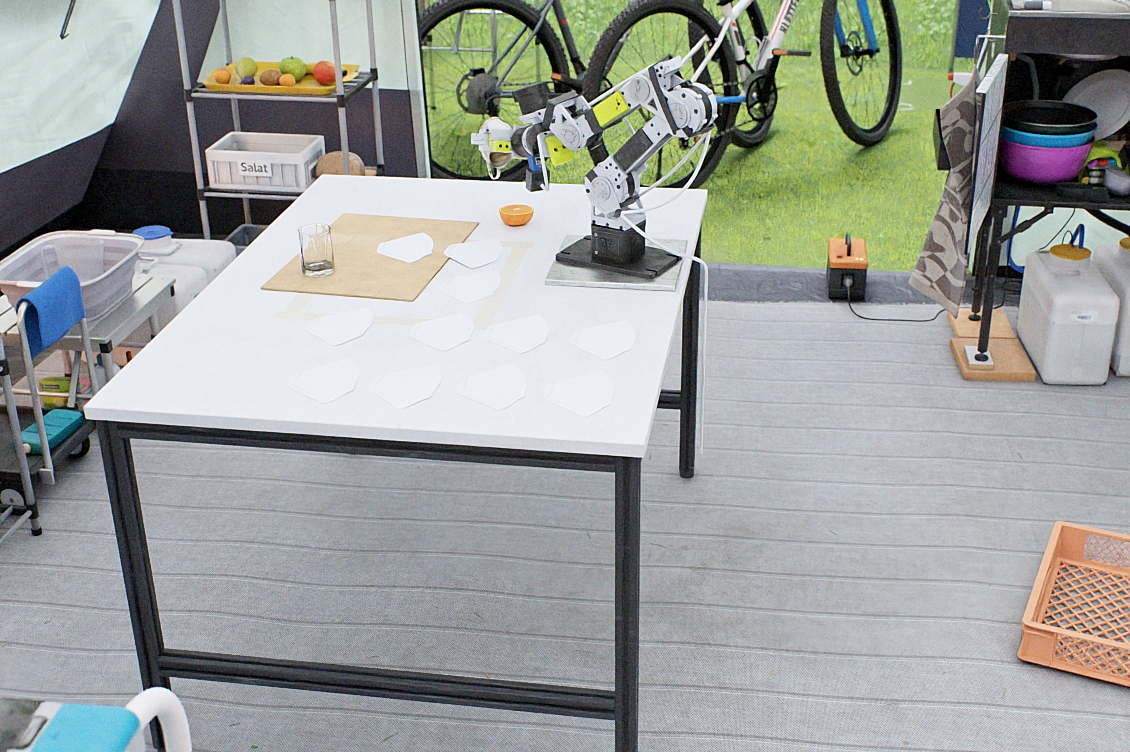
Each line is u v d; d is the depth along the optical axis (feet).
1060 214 14.328
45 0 12.785
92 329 11.500
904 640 9.255
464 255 9.134
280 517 10.734
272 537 10.481
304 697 8.823
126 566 7.773
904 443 11.625
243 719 8.646
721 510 10.730
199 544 10.413
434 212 9.921
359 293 8.586
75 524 10.686
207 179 15.944
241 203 16.025
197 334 8.114
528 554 10.230
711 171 17.273
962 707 8.648
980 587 9.777
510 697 7.720
